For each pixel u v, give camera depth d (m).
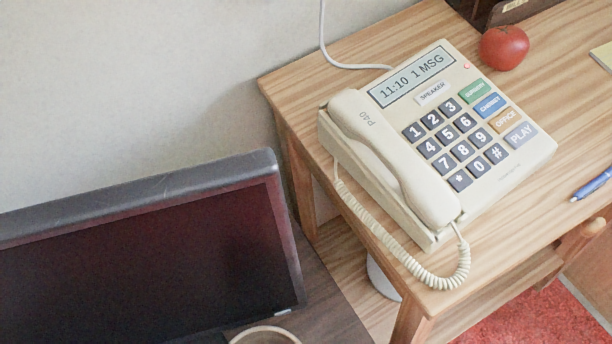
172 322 0.561
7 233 0.347
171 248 0.415
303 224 1.043
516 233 0.551
